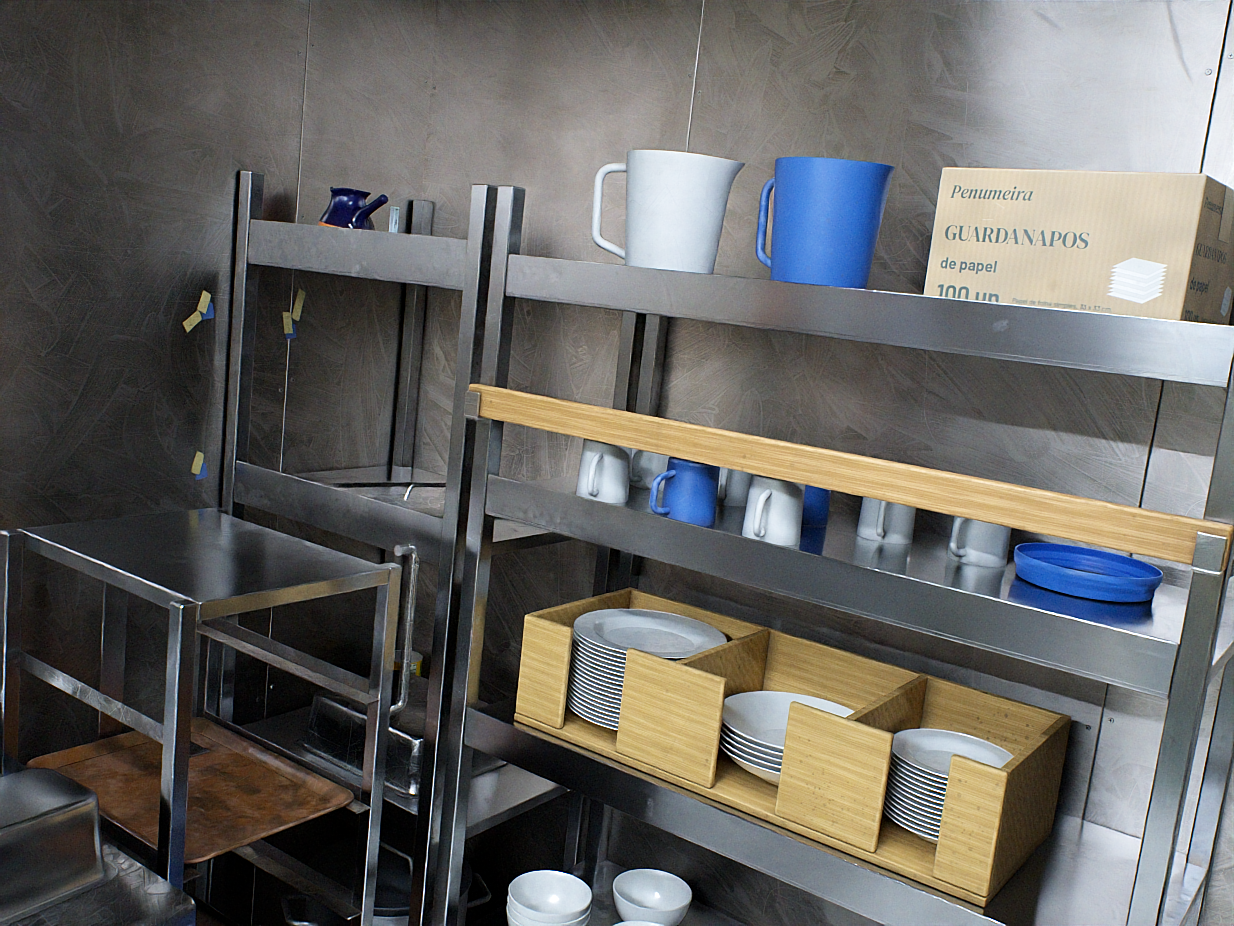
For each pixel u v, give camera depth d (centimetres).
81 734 195.2
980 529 156.3
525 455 223.7
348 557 172.2
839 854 147.8
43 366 178.9
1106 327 119.8
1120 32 157.3
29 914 126.2
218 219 198.8
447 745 179.3
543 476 221.4
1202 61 151.8
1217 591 115.0
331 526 192.1
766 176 189.8
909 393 177.8
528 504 166.9
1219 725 152.9
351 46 214.7
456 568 176.8
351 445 231.9
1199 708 116.8
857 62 179.5
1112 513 118.1
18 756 186.9
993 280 136.6
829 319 137.8
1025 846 149.6
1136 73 156.5
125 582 152.6
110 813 164.4
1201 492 155.1
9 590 166.6
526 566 225.4
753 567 145.9
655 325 200.6
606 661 171.4
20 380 176.4
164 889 134.2
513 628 228.2
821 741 149.3
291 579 157.6
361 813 176.1
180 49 187.7
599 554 210.9
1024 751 143.1
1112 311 128.3
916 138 174.8
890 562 152.7
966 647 175.2
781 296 141.3
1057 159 163.1
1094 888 146.2
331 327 222.7
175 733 144.0
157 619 203.2
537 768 169.1
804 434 188.7
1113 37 157.9
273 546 173.8
